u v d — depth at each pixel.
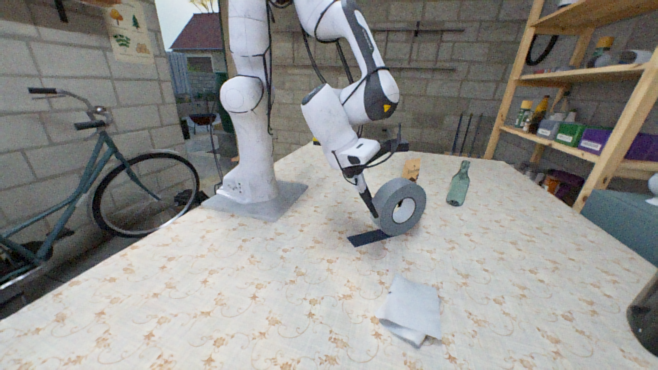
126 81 1.642
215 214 0.707
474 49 2.283
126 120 1.679
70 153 1.394
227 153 3.637
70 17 1.303
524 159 2.034
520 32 2.142
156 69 1.843
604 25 1.396
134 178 1.406
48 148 1.295
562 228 0.713
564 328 0.400
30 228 1.266
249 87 0.581
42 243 1.124
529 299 0.457
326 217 0.718
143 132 1.813
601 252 0.607
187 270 0.491
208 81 9.491
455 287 0.479
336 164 0.514
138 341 0.352
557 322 0.411
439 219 0.735
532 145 1.947
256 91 0.603
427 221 0.721
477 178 1.110
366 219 0.717
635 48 1.190
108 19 1.477
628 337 0.387
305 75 2.798
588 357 0.355
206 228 0.637
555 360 0.350
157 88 1.873
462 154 2.670
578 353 0.361
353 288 0.467
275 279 0.480
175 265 0.503
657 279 0.385
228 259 0.528
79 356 0.327
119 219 1.724
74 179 1.431
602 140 1.039
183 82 5.749
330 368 0.330
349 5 0.451
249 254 0.547
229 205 0.732
